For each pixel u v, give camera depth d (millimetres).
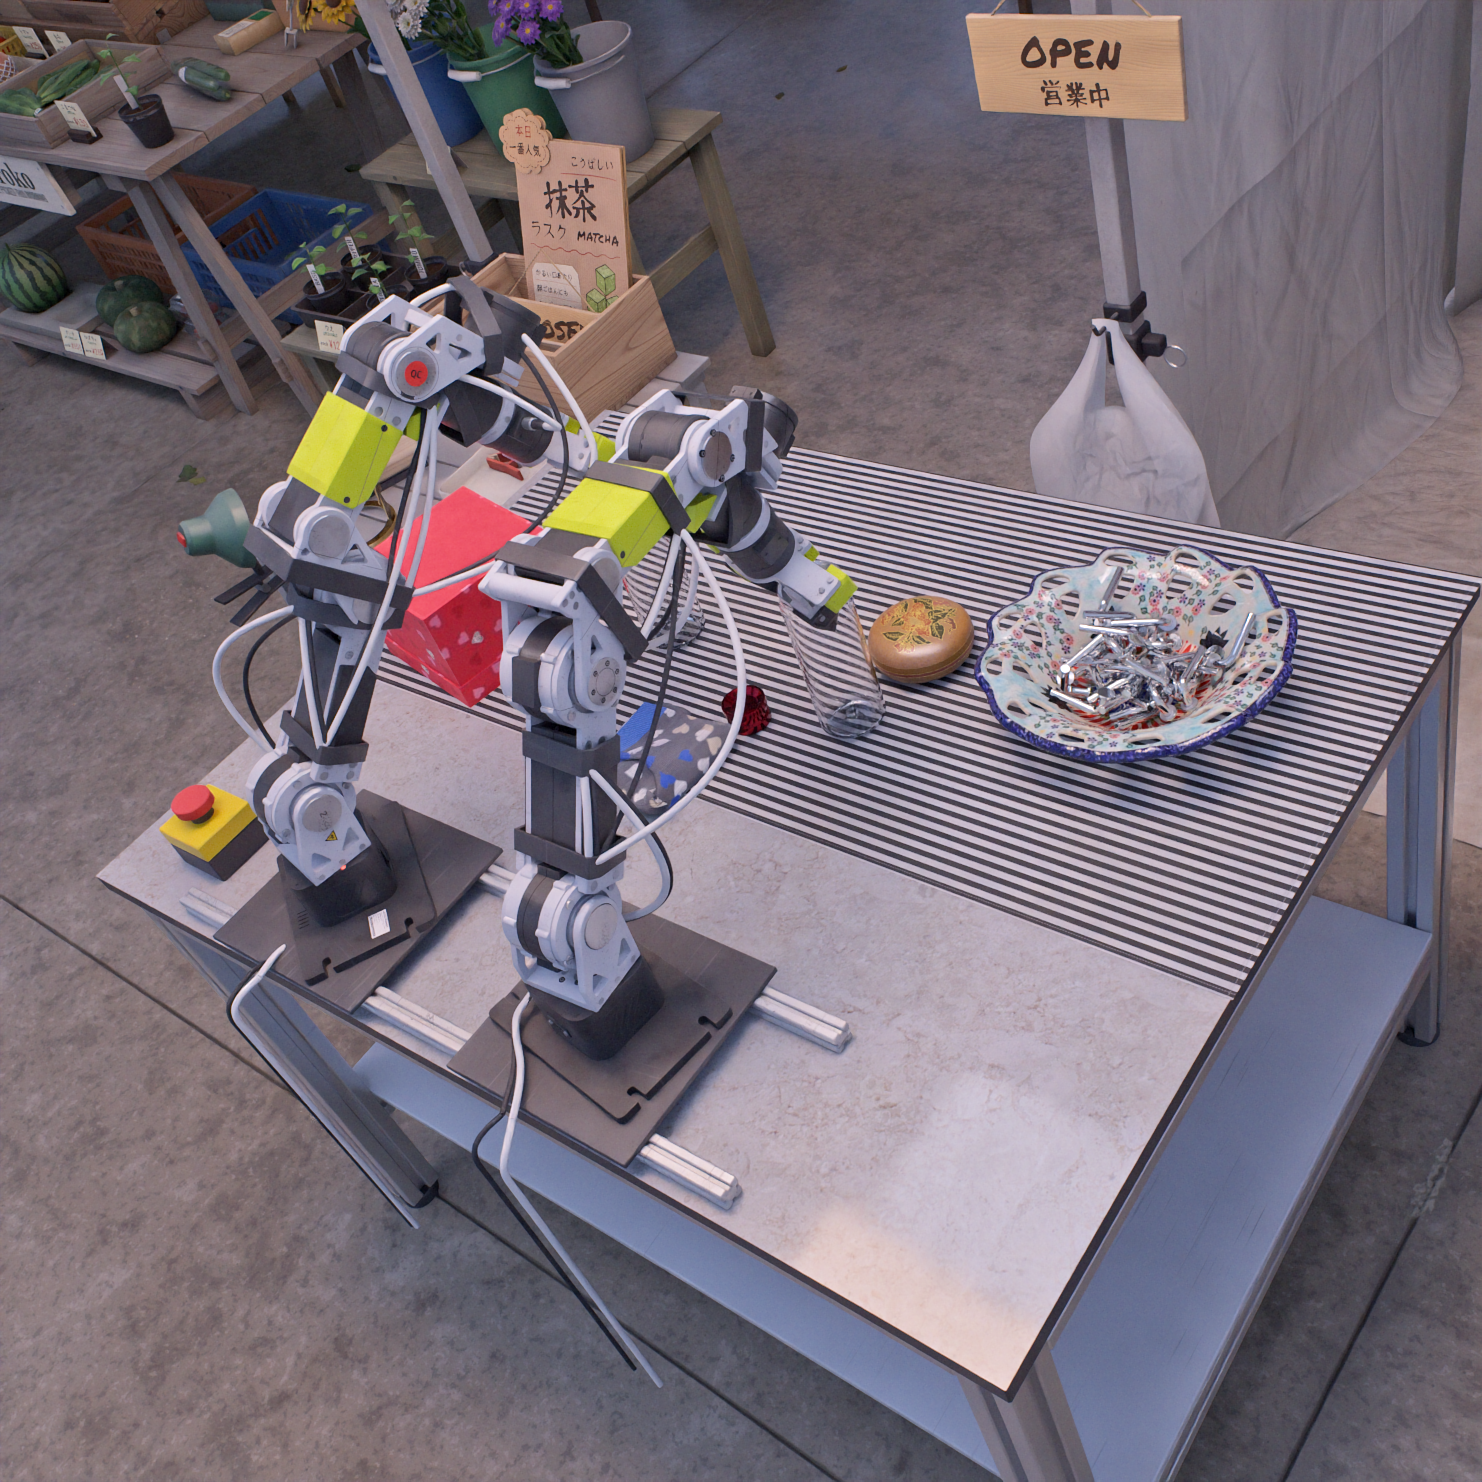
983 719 1481
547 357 2109
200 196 4523
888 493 1768
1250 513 2500
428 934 1478
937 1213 1147
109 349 4089
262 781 1392
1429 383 2760
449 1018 1399
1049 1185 1139
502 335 1333
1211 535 1577
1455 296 2851
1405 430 2697
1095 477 1984
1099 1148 1149
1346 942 1760
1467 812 2124
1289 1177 1591
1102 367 1871
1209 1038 1192
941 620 1521
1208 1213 1587
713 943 1343
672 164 3110
